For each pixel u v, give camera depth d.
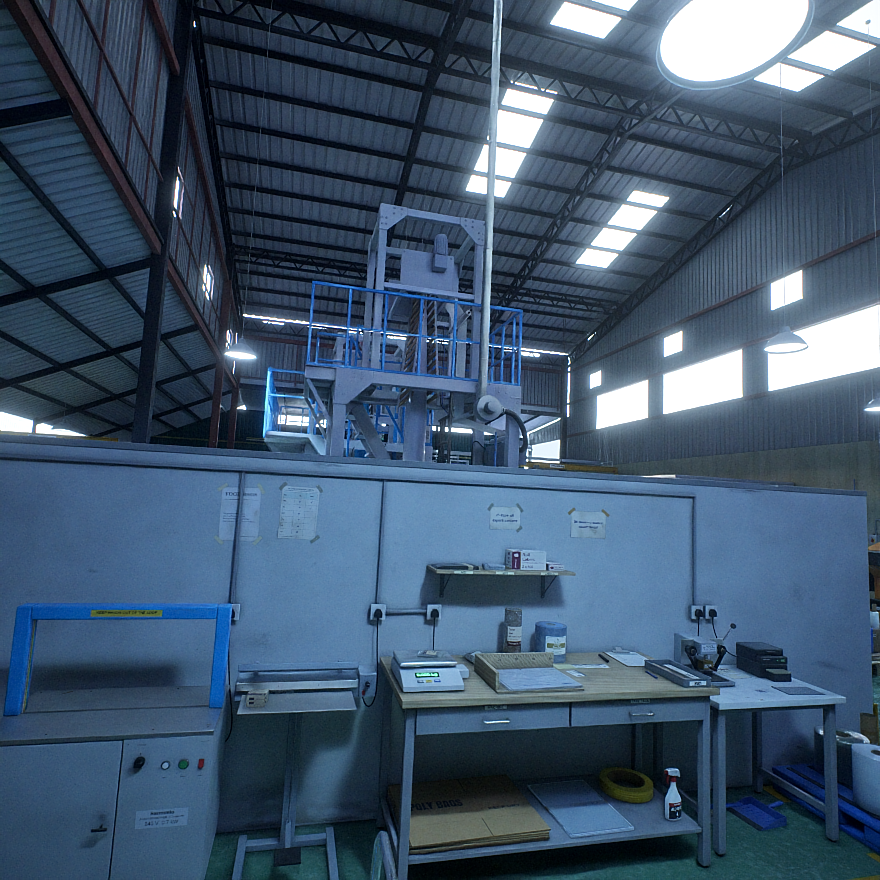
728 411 13.954
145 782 2.326
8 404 12.509
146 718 2.496
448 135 12.267
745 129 11.658
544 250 15.286
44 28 4.583
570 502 3.646
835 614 4.083
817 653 4.013
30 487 2.903
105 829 2.244
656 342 17.046
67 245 7.532
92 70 5.927
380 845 1.431
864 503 4.243
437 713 2.594
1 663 2.802
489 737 3.374
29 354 10.398
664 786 3.626
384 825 3.080
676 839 3.117
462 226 6.108
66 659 2.873
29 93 5.052
